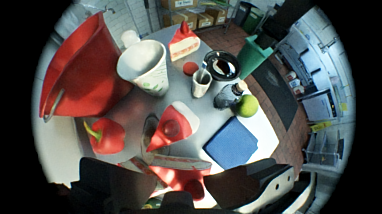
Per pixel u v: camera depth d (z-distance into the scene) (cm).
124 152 17.4
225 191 5.2
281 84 134.9
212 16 110.4
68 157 7.8
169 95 21.2
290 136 115.3
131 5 53.7
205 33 143.4
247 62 31.7
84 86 8.4
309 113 113.6
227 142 18.8
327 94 60.8
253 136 19.8
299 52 83.7
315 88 98.4
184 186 8.5
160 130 13.2
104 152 11.3
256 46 24.2
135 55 13.0
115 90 15.6
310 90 112.9
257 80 128.8
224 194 5.1
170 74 22.3
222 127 20.0
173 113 14.0
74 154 9.9
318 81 72.4
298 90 125.3
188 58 23.8
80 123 15.4
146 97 20.6
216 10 95.7
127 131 18.6
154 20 93.2
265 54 23.8
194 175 9.8
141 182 5.5
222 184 5.7
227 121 20.4
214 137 18.8
